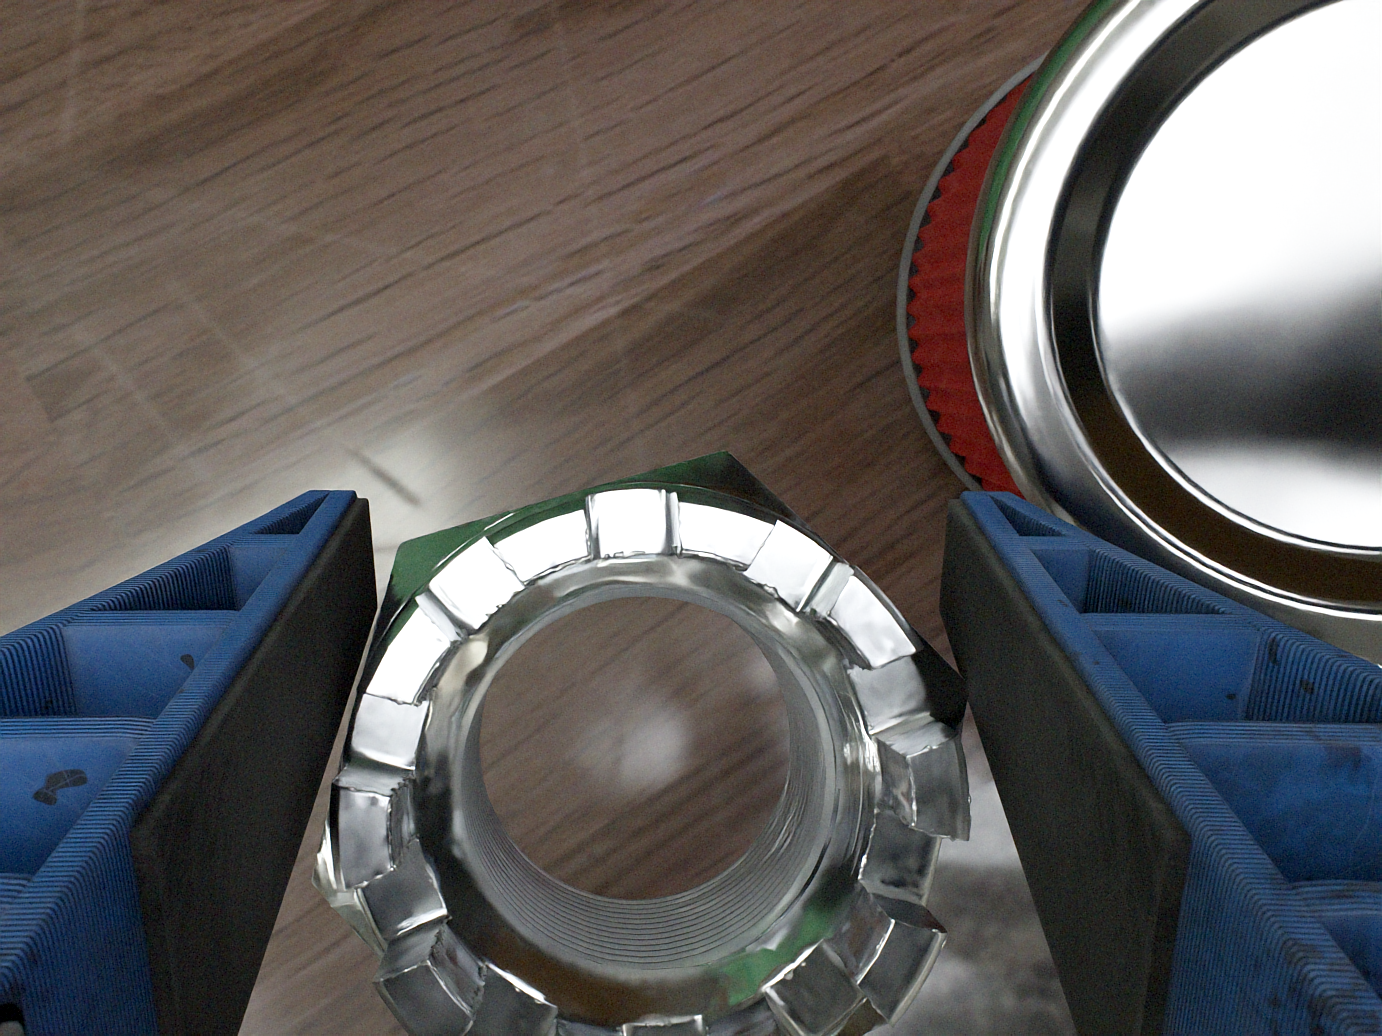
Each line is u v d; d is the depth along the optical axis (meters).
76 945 0.064
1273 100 0.129
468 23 0.271
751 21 0.272
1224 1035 0.066
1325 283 0.131
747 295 0.263
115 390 0.259
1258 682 0.092
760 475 0.258
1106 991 0.079
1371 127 0.128
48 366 0.260
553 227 0.265
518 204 0.266
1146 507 0.133
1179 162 0.132
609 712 0.251
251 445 0.258
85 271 0.263
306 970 0.244
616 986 0.109
